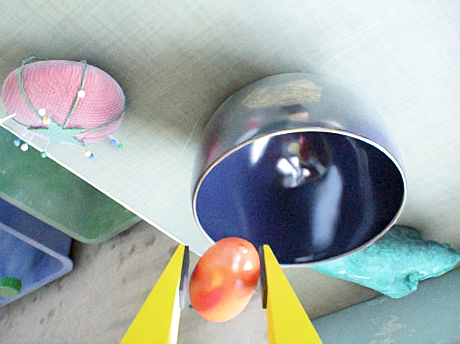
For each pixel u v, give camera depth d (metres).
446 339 0.439
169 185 0.384
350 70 0.312
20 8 0.280
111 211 0.889
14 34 0.291
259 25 0.289
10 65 0.306
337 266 0.384
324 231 0.323
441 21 0.290
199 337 0.651
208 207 0.304
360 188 0.318
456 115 0.339
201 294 0.222
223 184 0.322
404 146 0.358
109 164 0.367
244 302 0.224
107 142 0.351
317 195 0.335
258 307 0.617
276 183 0.340
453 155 0.365
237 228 0.317
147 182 0.381
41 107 0.278
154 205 0.400
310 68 0.311
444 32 0.295
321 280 0.480
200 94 0.323
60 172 0.889
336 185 0.330
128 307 0.775
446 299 0.456
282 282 0.210
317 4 0.281
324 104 0.243
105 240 0.877
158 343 0.174
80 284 0.895
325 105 0.242
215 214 0.308
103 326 0.789
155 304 0.194
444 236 0.434
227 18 0.286
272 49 0.301
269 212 0.333
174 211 0.405
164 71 0.311
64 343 0.829
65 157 0.361
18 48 0.298
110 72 0.311
